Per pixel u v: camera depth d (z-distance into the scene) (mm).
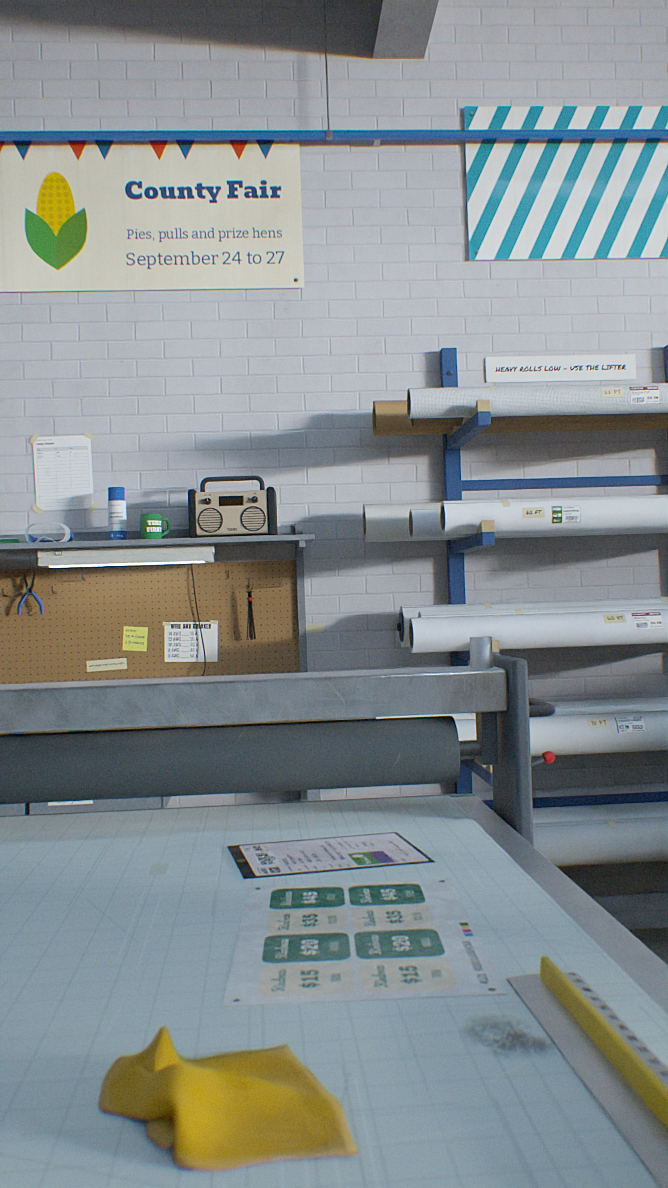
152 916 1461
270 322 4152
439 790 4186
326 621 4159
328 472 4164
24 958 1303
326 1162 806
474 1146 822
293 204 4149
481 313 4212
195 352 4130
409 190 4195
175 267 4114
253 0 4156
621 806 4068
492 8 4225
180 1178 791
